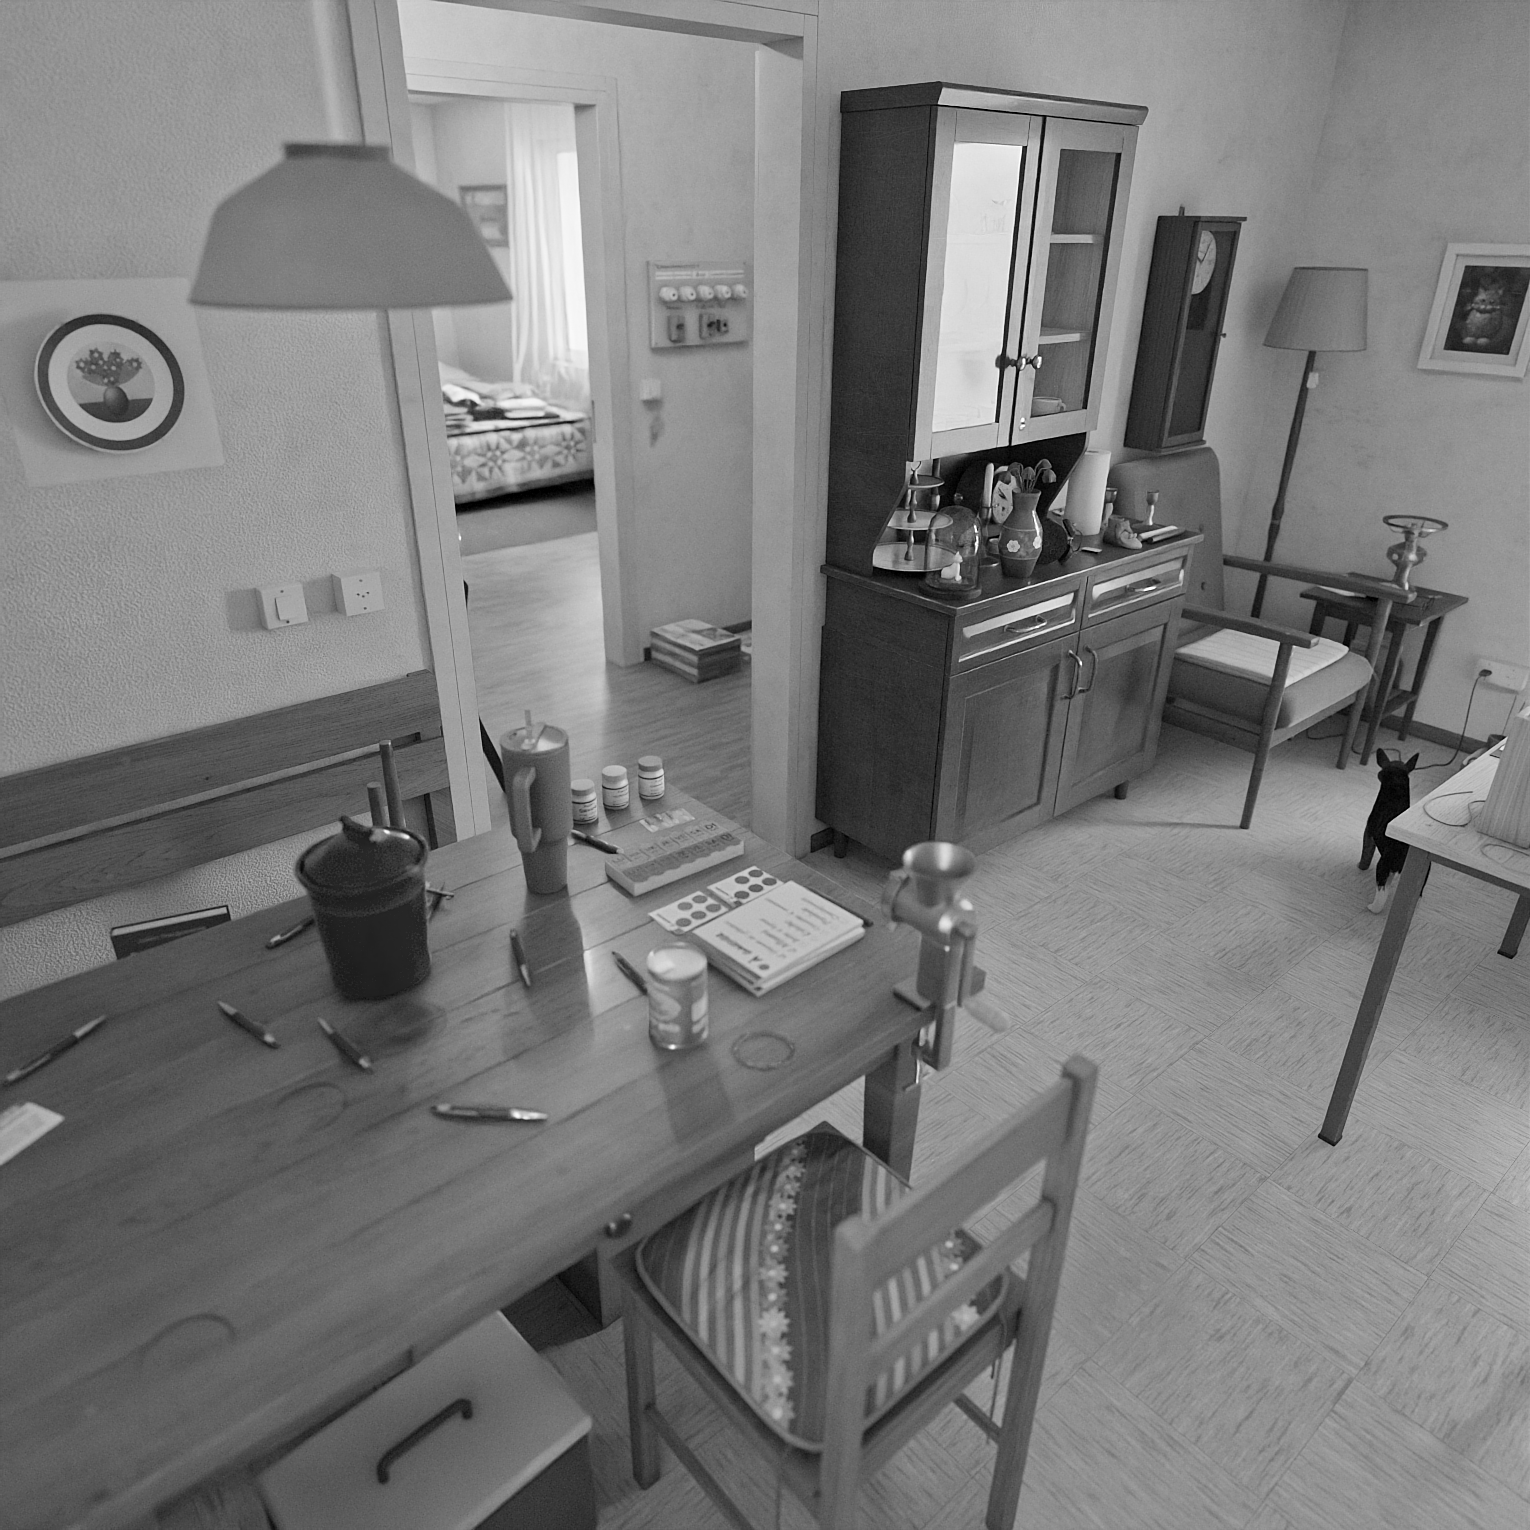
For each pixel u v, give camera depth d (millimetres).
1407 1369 1821
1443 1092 2404
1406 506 3884
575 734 4036
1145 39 3025
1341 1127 2247
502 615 5238
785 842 3189
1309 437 4066
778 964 1513
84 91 1598
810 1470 1212
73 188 1628
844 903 1693
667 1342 1408
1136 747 3442
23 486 1713
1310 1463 1681
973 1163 1104
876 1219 1033
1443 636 3912
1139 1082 2424
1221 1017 2626
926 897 1394
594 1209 1166
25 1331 1033
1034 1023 2600
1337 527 4081
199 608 1942
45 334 1666
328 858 1406
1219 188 3486
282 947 1579
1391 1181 2179
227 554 1942
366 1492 1383
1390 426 3851
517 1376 1523
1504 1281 1975
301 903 1680
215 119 1712
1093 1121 2318
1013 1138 1145
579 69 3668
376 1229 1140
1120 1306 1922
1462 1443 1711
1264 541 4302
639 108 3850
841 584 2871
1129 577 3071
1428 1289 1958
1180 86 3190
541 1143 1248
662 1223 1482
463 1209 1164
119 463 1786
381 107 1846
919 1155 2229
